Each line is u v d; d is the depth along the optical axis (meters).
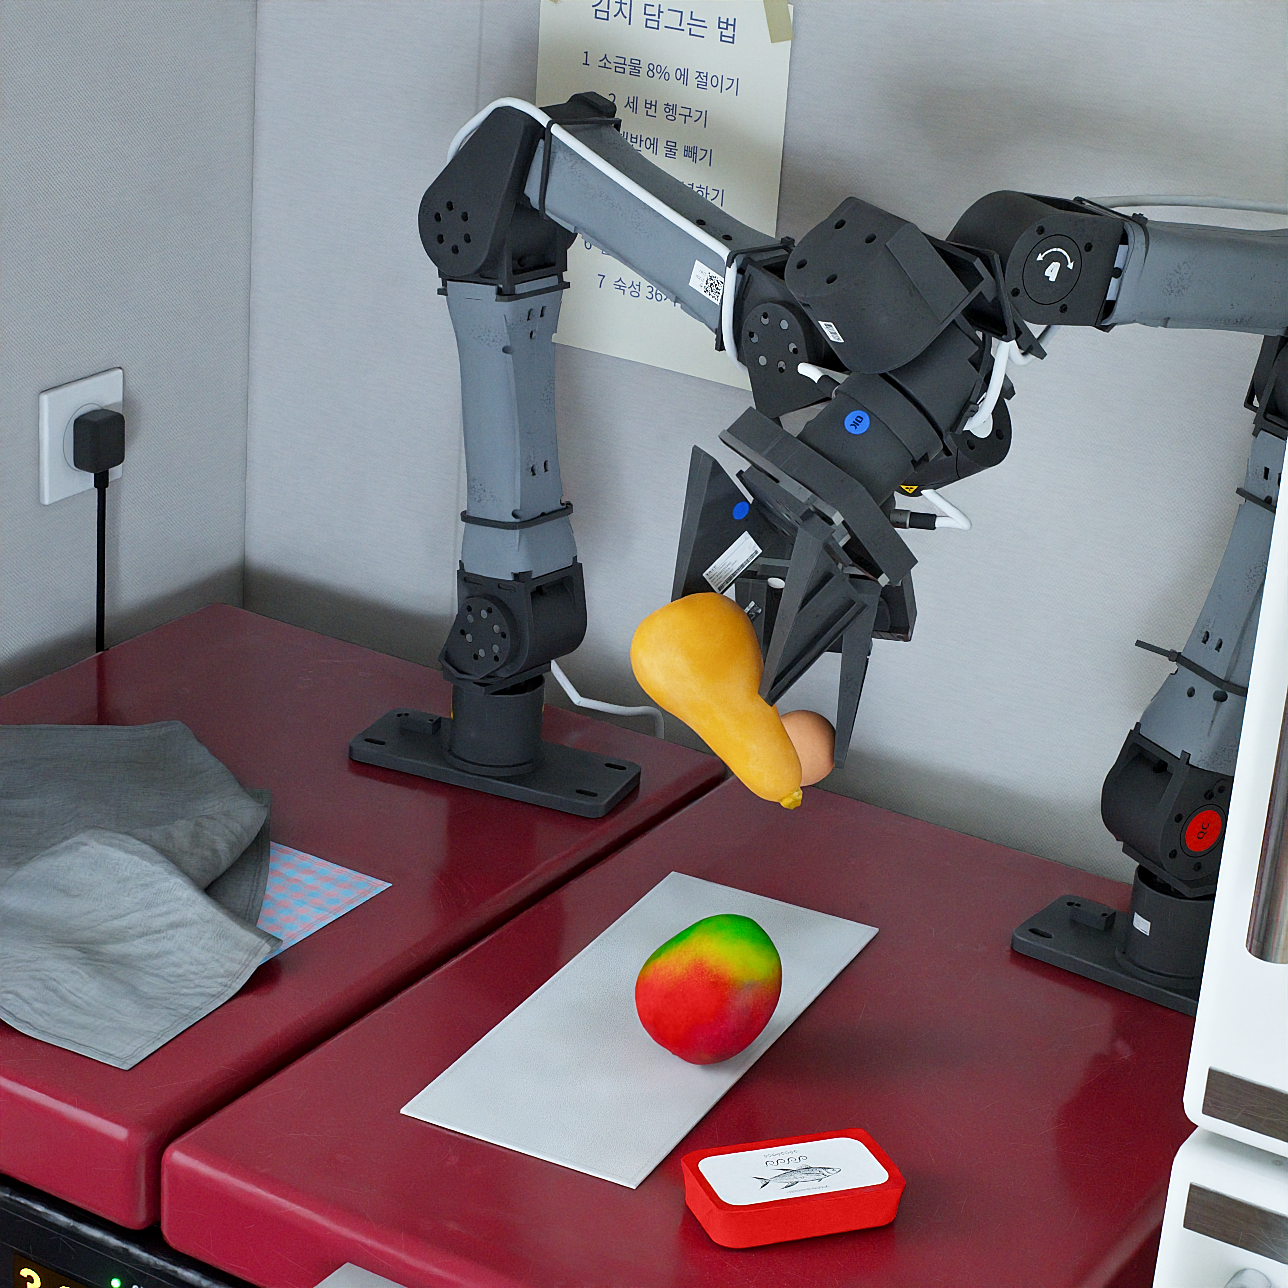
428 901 1.848
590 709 2.264
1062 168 1.936
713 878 1.904
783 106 2.027
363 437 2.301
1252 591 1.717
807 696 2.159
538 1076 1.658
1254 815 1.160
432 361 2.246
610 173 1.778
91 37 2.085
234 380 2.329
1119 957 1.810
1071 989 1.799
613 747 2.079
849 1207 1.530
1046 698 2.057
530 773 2.004
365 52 2.195
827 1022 1.742
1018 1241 1.543
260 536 2.385
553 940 1.812
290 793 1.976
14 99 2.035
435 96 2.175
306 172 2.256
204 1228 1.570
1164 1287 1.246
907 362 1.522
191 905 1.765
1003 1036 1.741
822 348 1.724
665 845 1.943
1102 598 2.012
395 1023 1.707
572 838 1.943
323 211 2.258
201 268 2.258
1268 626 1.135
